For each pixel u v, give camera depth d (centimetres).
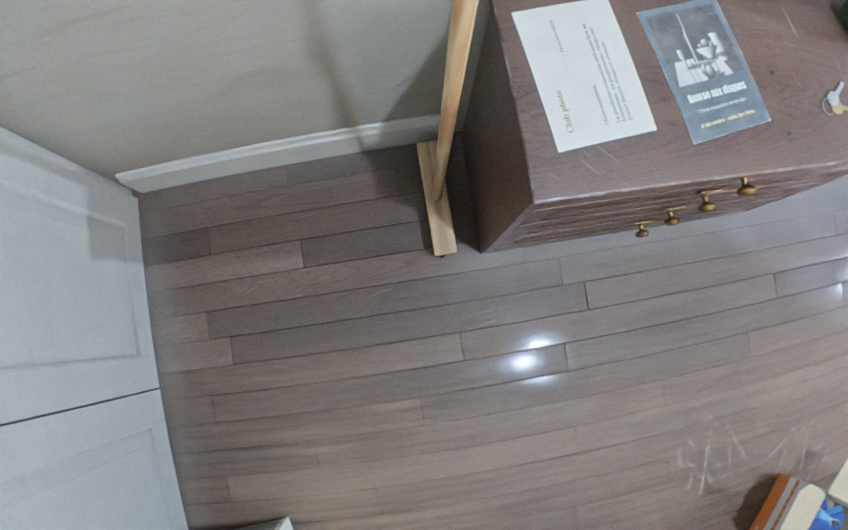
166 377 157.0
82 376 115.6
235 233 160.6
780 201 162.3
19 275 97.8
